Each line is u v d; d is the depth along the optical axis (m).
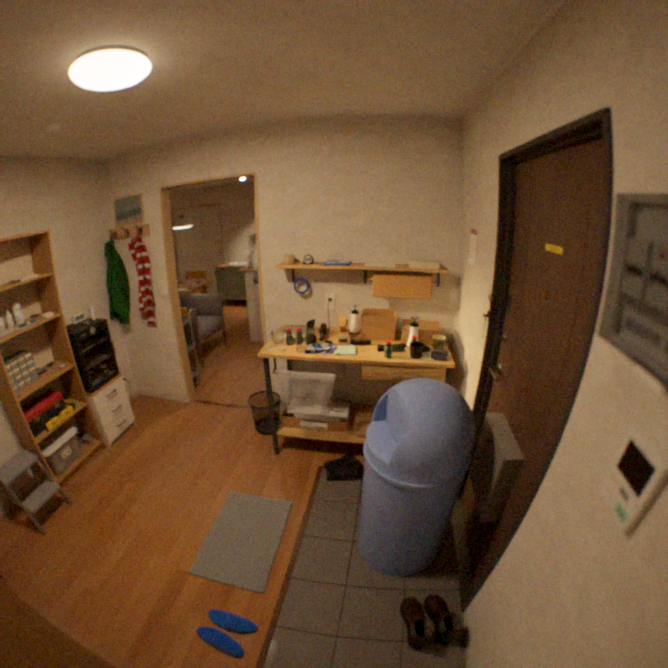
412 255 2.227
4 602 0.242
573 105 0.586
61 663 0.287
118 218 2.477
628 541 0.371
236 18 0.719
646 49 0.268
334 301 2.430
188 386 2.977
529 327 1.153
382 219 2.176
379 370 1.978
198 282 4.940
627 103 0.383
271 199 2.247
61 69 0.707
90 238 2.346
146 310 2.661
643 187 0.407
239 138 2.115
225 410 2.932
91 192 2.255
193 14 0.648
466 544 1.533
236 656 0.946
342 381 2.658
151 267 2.596
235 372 3.658
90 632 0.877
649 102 0.321
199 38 0.806
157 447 2.367
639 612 0.261
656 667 0.158
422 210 2.107
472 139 1.648
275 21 0.768
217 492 1.979
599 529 0.473
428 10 0.675
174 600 1.189
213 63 1.031
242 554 1.526
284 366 2.699
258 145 2.117
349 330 2.436
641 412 0.431
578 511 0.573
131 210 2.431
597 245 0.675
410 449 1.109
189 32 0.751
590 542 0.488
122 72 0.804
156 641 0.946
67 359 1.992
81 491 1.780
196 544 1.560
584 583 0.450
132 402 2.975
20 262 1.654
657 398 0.391
